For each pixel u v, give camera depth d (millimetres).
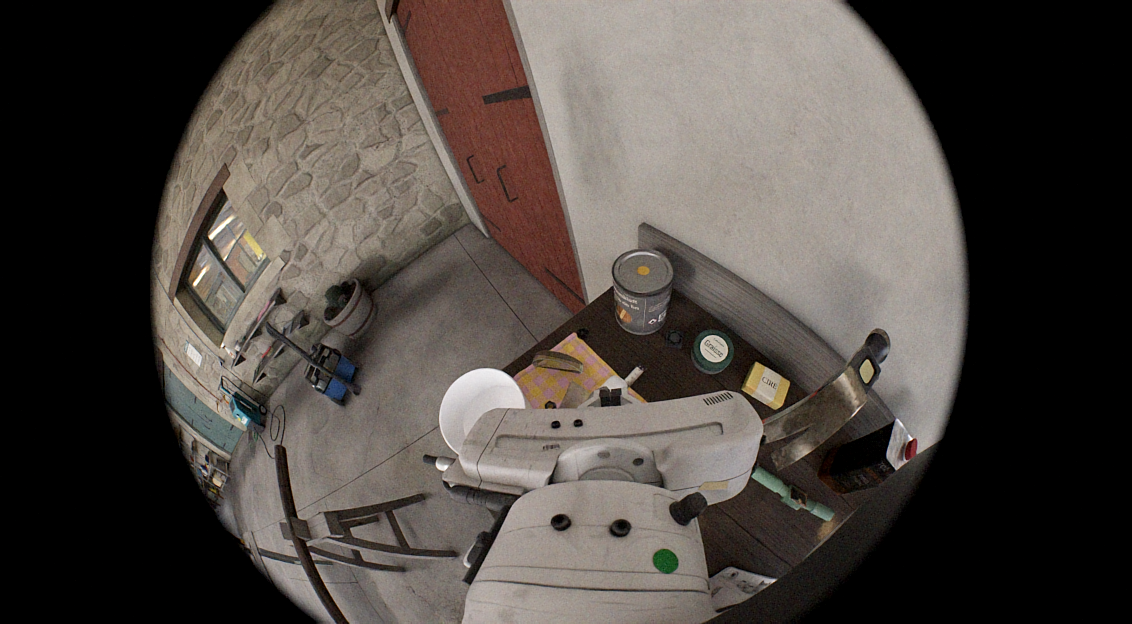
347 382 1506
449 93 1008
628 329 498
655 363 449
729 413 127
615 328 517
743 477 92
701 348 412
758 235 306
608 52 289
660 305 425
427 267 2383
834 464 170
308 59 645
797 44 78
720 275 401
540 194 960
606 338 507
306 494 916
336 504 916
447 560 742
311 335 2035
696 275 457
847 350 216
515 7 306
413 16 630
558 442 143
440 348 1695
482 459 126
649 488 71
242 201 866
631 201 519
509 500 104
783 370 353
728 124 239
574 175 629
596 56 311
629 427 143
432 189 2261
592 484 74
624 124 389
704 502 57
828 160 146
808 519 150
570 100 444
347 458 1192
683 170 358
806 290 266
